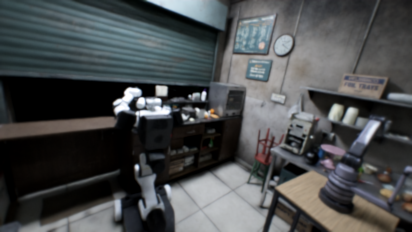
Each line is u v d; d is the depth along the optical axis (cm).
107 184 214.0
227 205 210.2
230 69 311.8
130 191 195.4
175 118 149.9
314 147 213.3
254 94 276.4
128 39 204.0
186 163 256.1
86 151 193.0
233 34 299.9
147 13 210.7
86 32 176.2
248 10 272.6
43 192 188.8
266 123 263.9
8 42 143.3
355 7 174.7
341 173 107.6
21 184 163.6
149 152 135.7
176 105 236.6
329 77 196.6
